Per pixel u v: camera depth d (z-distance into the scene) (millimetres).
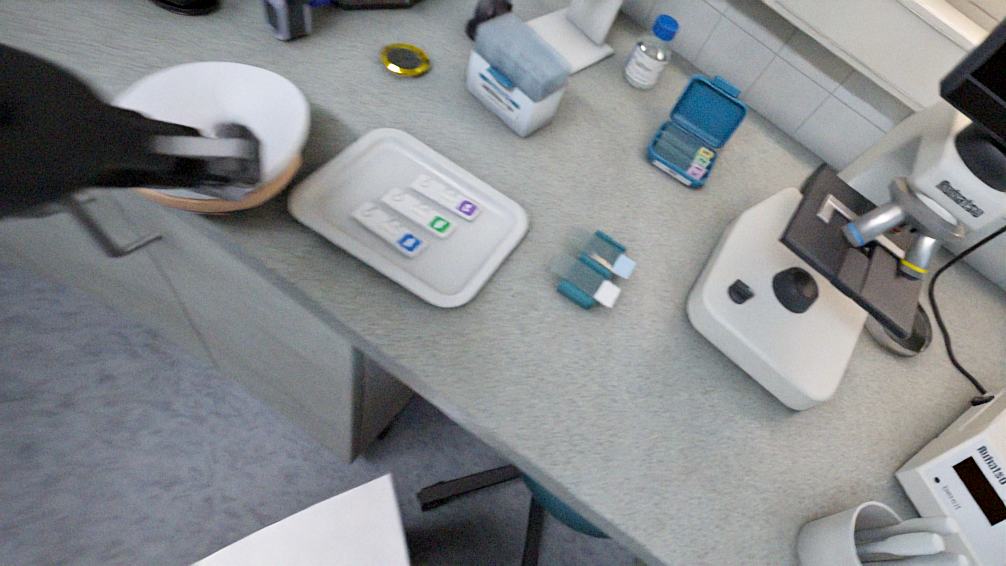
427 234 529
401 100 607
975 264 869
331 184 517
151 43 529
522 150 636
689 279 631
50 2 520
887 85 705
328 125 554
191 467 1054
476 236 549
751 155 808
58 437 1035
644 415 519
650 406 527
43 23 507
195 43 546
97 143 238
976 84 374
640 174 693
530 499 1238
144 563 989
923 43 656
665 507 482
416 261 510
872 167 580
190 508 1028
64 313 1120
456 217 552
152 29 538
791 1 695
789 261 641
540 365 505
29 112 218
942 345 745
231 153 278
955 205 424
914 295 517
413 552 1104
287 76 566
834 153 860
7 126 214
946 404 687
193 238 584
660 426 520
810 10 691
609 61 795
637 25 875
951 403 692
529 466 468
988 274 870
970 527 543
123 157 249
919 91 692
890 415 641
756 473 534
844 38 693
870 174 585
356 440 936
